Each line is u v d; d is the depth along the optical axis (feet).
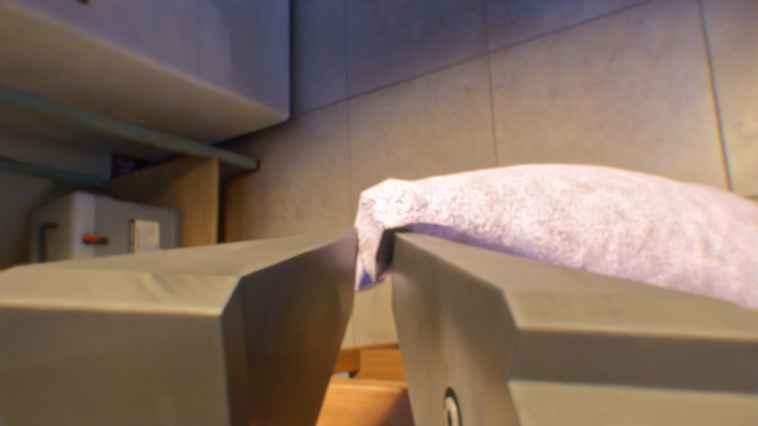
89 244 4.038
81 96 4.148
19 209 5.076
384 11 4.464
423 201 0.378
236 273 0.167
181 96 4.203
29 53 3.467
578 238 0.488
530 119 3.582
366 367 3.466
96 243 4.085
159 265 0.176
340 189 4.480
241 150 5.307
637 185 0.631
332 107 4.662
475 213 0.412
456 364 0.212
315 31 4.918
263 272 0.181
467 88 3.898
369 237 0.355
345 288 0.335
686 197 0.673
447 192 0.407
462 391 0.204
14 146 5.115
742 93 2.904
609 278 0.193
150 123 4.763
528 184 0.489
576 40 3.474
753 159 2.834
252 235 5.042
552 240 0.467
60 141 5.478
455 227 0.396
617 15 3.345
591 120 3.347
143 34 3.627
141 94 4.143
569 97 3.449
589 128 3.348
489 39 3.848
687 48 3.090
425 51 4.163
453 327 0.216
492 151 3.712
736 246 0.631
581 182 0.556
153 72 3.779
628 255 0.528
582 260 0.493
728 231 0.645
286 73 4.832
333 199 4.510
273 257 0.208
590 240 0.498
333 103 4.671
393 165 4.193
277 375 0.210
